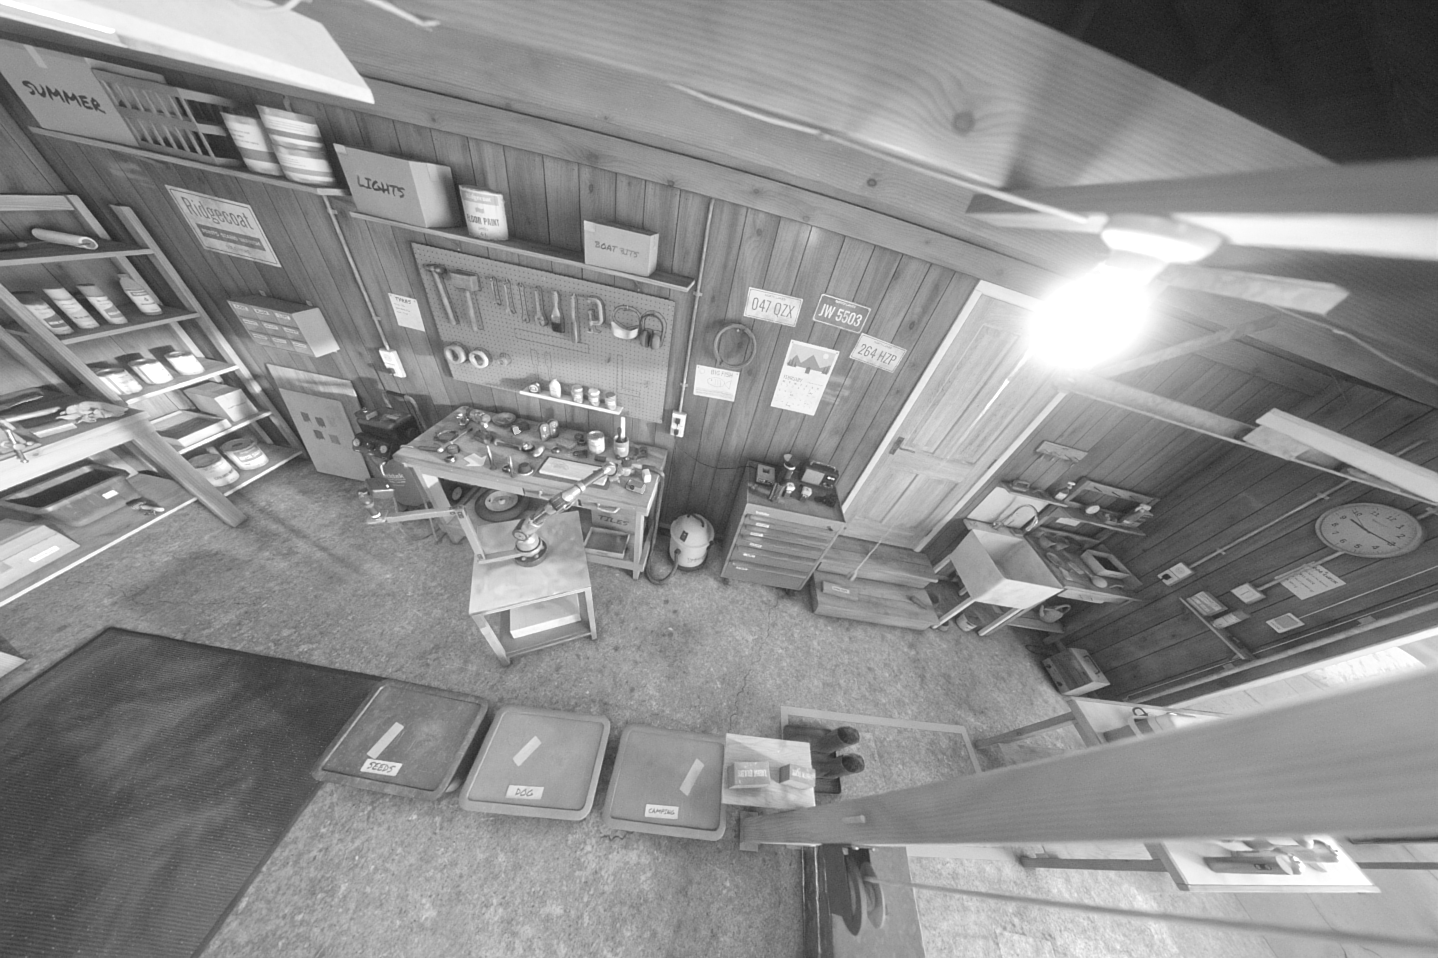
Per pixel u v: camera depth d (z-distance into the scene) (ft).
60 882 3.443
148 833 3.864
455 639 6.490
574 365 6.706
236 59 1.627
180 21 1.443
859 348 6.211
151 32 1.362
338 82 2.076
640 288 5.773
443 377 7.135
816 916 4.388
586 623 6.897
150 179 4.975
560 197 4.985
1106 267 1.299
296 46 1.887
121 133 3.982
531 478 6.389
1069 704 5.462
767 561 8.070
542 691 6.195
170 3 1.424
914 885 2.134
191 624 5.570
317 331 6.322
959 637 9.215
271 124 3.929
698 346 6.402
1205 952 5.157
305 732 4.948
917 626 9.000
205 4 1.540
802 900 4.830
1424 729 0.711
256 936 3.558
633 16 1.520
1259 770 0.925
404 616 6.566
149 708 4.673
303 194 5.059
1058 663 8.843
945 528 9.199
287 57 1.829
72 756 4.136
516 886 4.352
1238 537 6.626
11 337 4.804
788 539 7.495
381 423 6.716
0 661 4.459
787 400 7.011
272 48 1.769
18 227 4.747
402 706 4.885
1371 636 4.966
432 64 3.200
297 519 7.503
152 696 4.775
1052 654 9.425
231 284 6.034
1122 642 8.177
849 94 1.651
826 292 5.644
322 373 7.232
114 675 4.825
